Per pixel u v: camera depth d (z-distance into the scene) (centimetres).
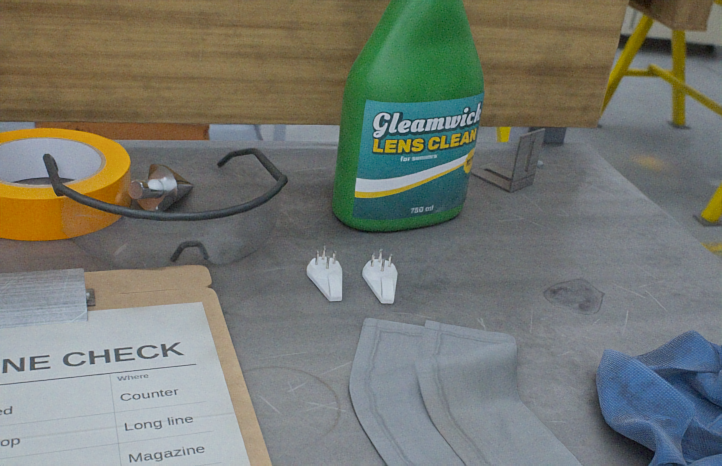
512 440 44.5
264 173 69.8
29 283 49.9
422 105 58.9
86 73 67.6
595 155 81.3
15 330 47.8
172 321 50.1
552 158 79.5
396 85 57.7
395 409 45.5
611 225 68.6
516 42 75.4
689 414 44.5
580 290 59.2
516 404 47.1
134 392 44.4
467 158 63.8
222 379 46.1
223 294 53.8
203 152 72.0
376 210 61.8
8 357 45.7
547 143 82.6
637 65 427.3
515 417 46.1
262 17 68.9
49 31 65.4
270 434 43.3
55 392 43.7
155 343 48.2
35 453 39.9
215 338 49.3
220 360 47.6
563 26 75.8
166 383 45.3
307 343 50.4
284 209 64.7
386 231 63.5
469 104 61.1
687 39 442.5
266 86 71.7
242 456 41.3
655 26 439.5
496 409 46.6
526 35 75.3
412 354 50.3
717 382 48.1
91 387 44.4
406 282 57.5
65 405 43.0
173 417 43.1
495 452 43.6
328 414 45.1
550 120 80.1
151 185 59.8
